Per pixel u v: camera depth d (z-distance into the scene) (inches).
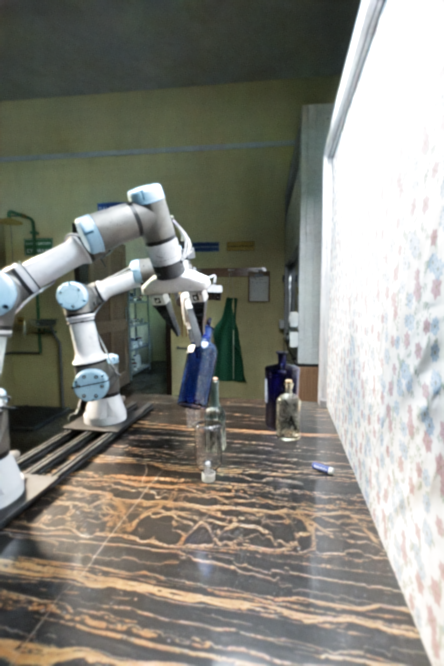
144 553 20.66
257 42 111.09
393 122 20.49
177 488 27.87
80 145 141.06
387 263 21.32
